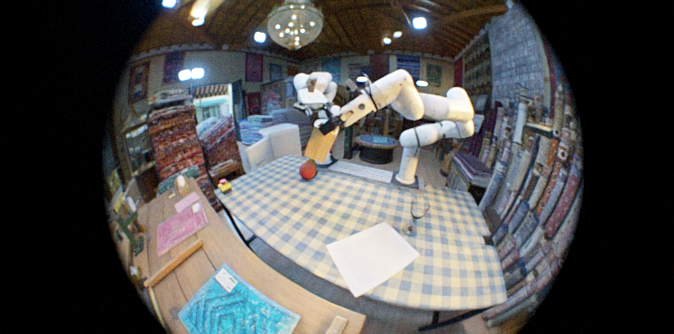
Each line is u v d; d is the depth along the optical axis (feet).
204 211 1.540
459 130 1.559
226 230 1.355
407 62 16.408
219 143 5.876
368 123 21.284
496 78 4.921
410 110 1.150
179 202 1.504
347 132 9.920
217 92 13.930
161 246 0.586
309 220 1.881
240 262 1.022
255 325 0.468
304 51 20.059
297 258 1.312
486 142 5.364
